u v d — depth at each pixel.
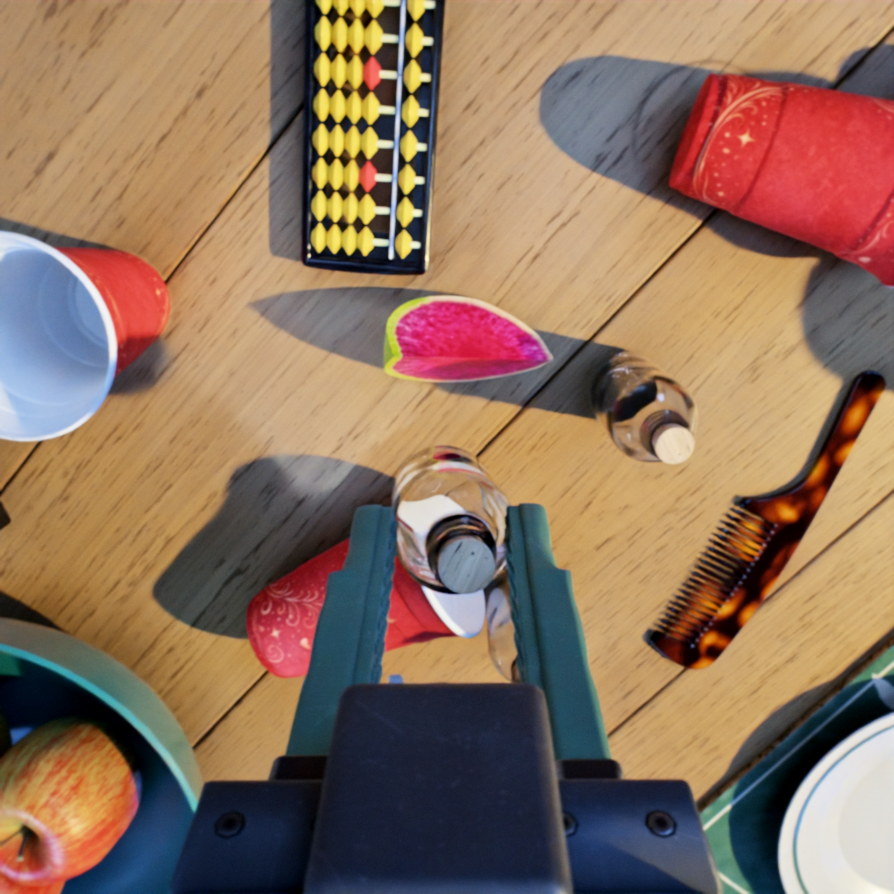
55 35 0.365
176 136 0.378
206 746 0.483
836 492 0.427
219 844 0.121
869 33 0.360
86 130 0.378
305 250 0.379
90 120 0.376
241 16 0.362
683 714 0.471
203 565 0.446
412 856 0.094
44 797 0.380
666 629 0.450
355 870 0.093
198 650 0.463
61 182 0.385
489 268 0.395
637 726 0.474
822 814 0.467
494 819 0.099
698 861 0.116
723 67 0.365
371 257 0.391
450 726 0.112
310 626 0.392
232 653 0.463
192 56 0.367
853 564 0.440
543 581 0.195
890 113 0.319
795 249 0.389
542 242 0.390
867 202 0.321
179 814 0.458
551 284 0.396
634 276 0.395
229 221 0.390
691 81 0.367
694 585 0.445
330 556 0.401
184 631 0.459
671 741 0.477
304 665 0.405
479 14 0.360
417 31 0.349
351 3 0.347
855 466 0.423
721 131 0.326
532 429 0.419
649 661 0.461
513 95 0.370
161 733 0.390
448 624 0.368
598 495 0.430
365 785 0.104
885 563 0.440
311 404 0.417
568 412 0.416
